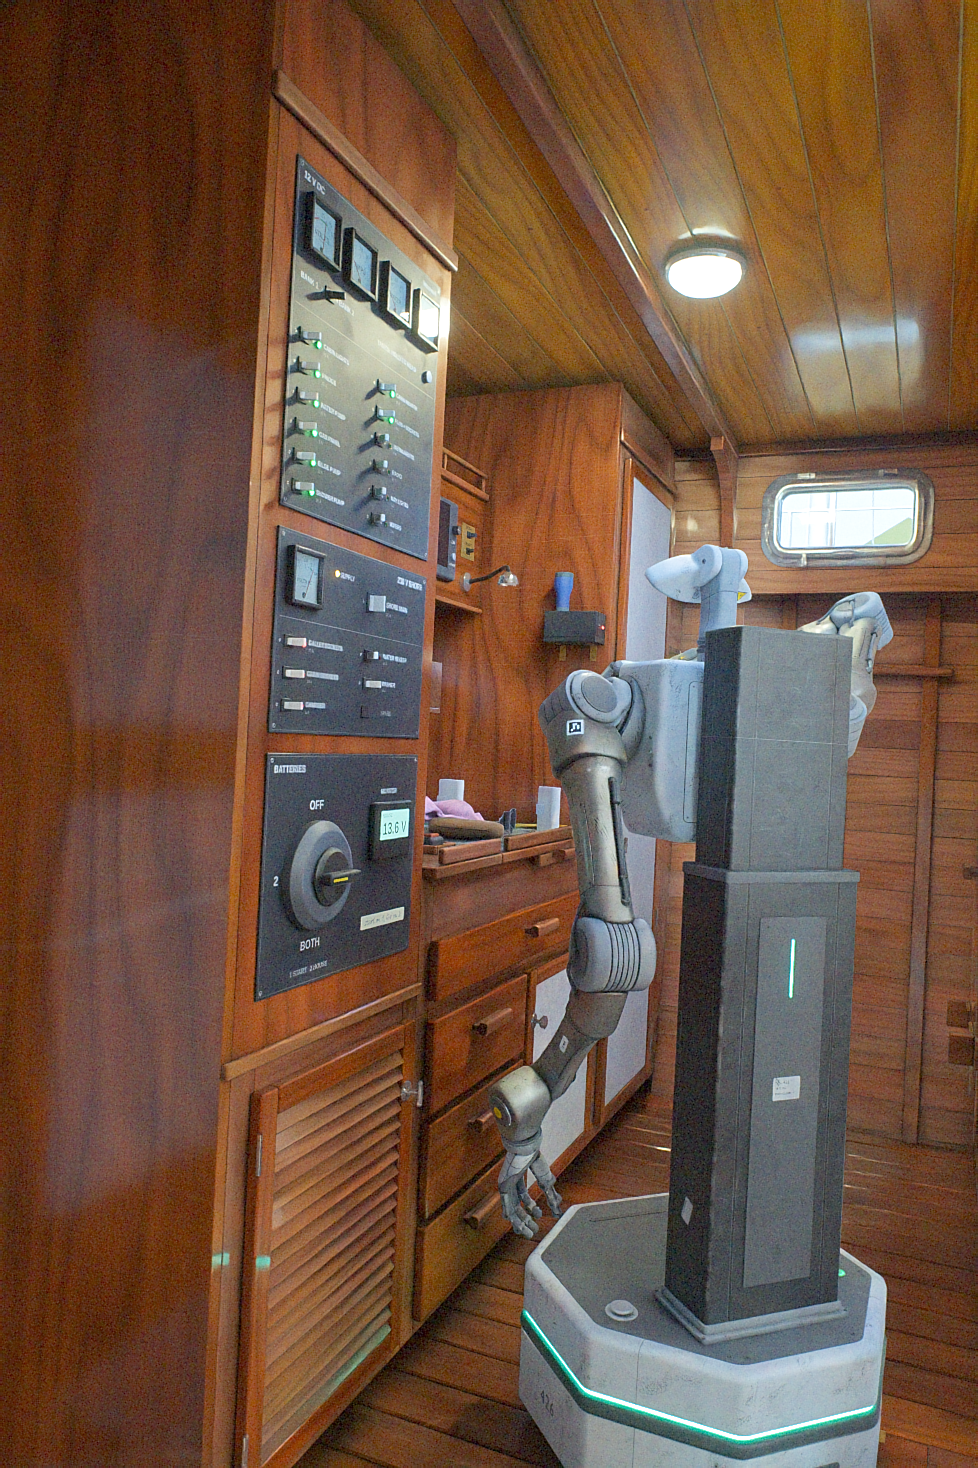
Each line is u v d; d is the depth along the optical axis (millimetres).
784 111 1599
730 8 1398
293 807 1357
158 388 1310
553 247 2051
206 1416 1244
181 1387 1254
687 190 1827
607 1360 1431
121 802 1316
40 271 1397
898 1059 2988
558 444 2693
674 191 1836
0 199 1431
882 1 1367
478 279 2202
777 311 2253
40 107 1406
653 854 3063
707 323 2332
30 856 1374
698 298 2219
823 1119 1507
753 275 2106
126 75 1346
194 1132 1257
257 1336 1300
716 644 1521
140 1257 1284
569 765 1533
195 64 1302
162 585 1299
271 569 1297
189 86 1304
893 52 1458
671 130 1665
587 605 2650
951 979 2981
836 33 1430
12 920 1384
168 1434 1260
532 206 1911
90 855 1333
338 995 1486
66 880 1348
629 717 1594
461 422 2806
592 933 1396
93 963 1327
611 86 1570
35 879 1370
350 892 1499
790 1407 1382
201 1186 1251
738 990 1451
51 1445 1334
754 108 1597
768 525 3085
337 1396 1488
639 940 1407
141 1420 1277
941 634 3046
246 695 1261
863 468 2989
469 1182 1927
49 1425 1336
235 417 1262
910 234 1916
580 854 1493
